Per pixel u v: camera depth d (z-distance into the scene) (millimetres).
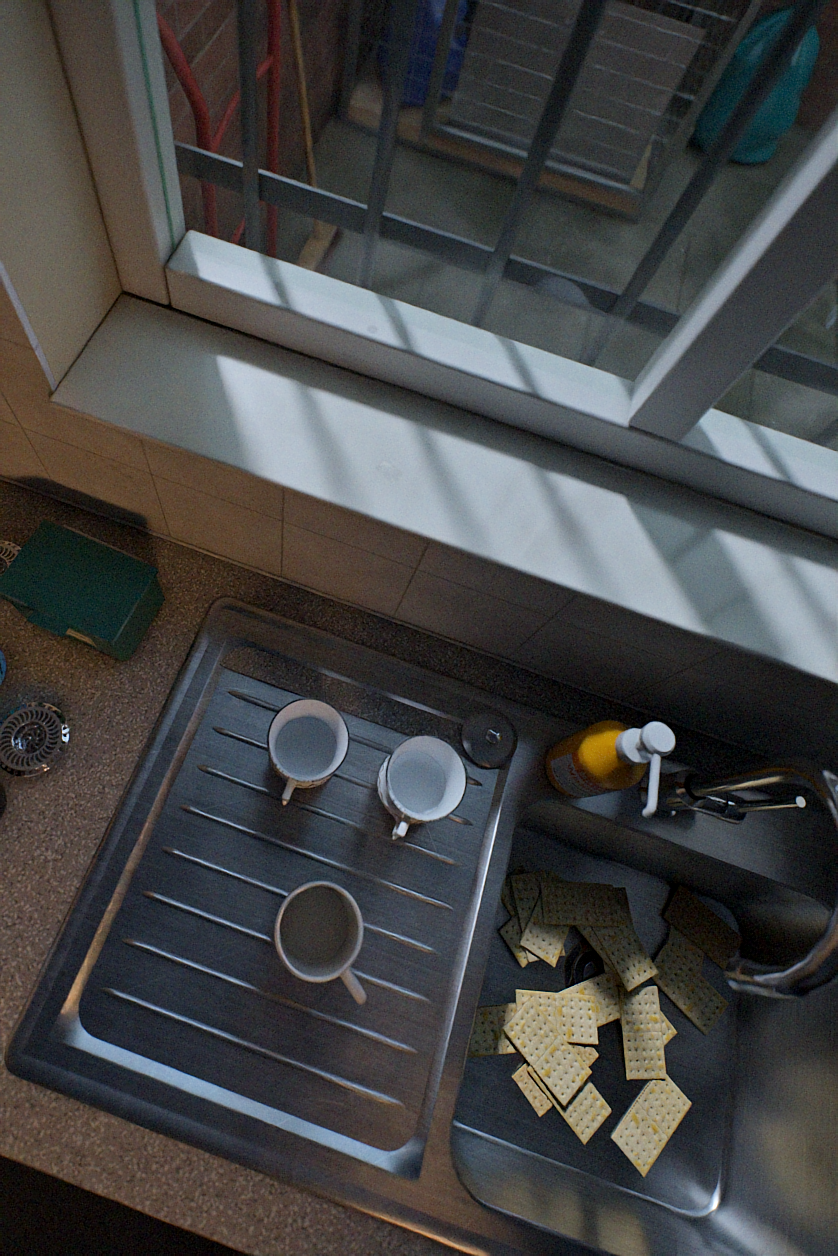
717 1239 738
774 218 453
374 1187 619
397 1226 609
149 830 723
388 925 714
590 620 686
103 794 731
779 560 653
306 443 647
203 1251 1264
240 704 792
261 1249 594
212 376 667
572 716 827
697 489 672
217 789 750
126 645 761
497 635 794
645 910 904
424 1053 671
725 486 655
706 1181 790
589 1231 648
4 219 501
